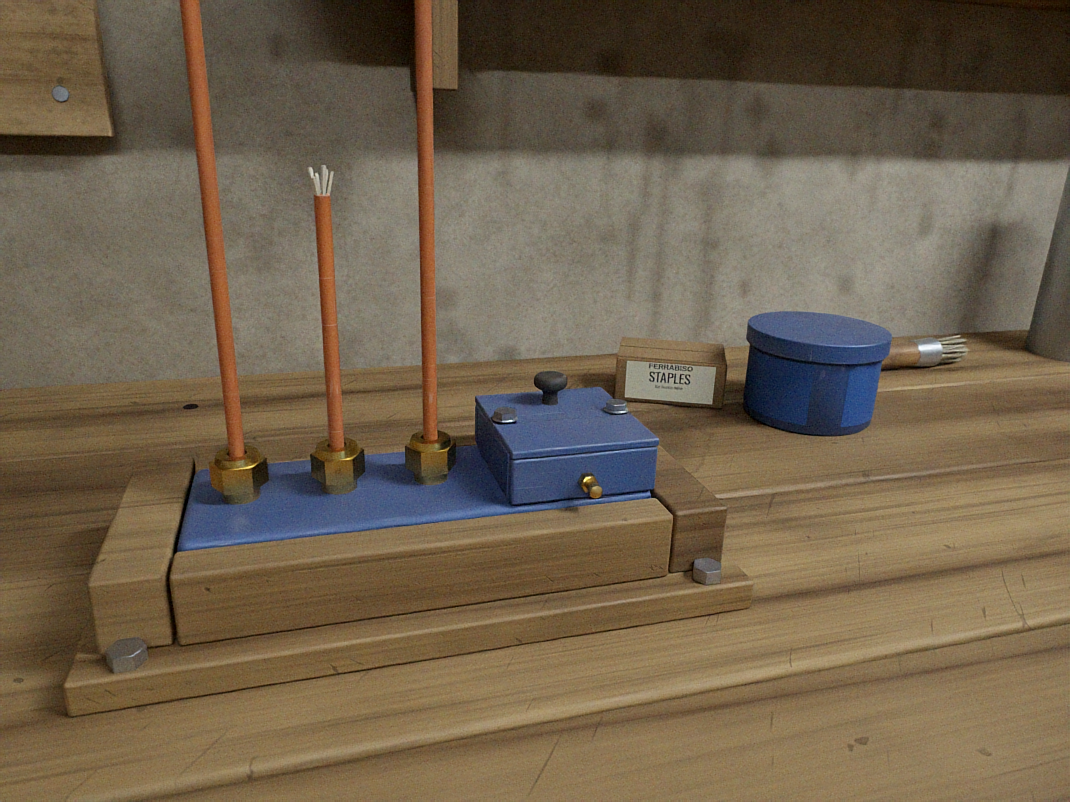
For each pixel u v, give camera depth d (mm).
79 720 309
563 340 795
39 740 299
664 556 382
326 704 321
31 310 653
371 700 324
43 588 392
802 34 760
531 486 374
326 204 342
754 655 358
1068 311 813
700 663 352
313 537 347
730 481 530
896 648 368
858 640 371
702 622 381
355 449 380
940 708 329
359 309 728
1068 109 874
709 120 762
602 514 375
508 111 706
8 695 321
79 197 636
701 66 742
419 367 745
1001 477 548
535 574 365
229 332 349
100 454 543
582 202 753
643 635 370
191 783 284
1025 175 887
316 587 335
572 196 748
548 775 290
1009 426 642
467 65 684
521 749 302
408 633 341
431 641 345
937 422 646
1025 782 293
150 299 675
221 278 340
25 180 622
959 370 785
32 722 308
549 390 418
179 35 619
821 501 506
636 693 333
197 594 321
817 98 786
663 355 663
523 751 301
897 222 861
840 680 344
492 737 307
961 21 803
